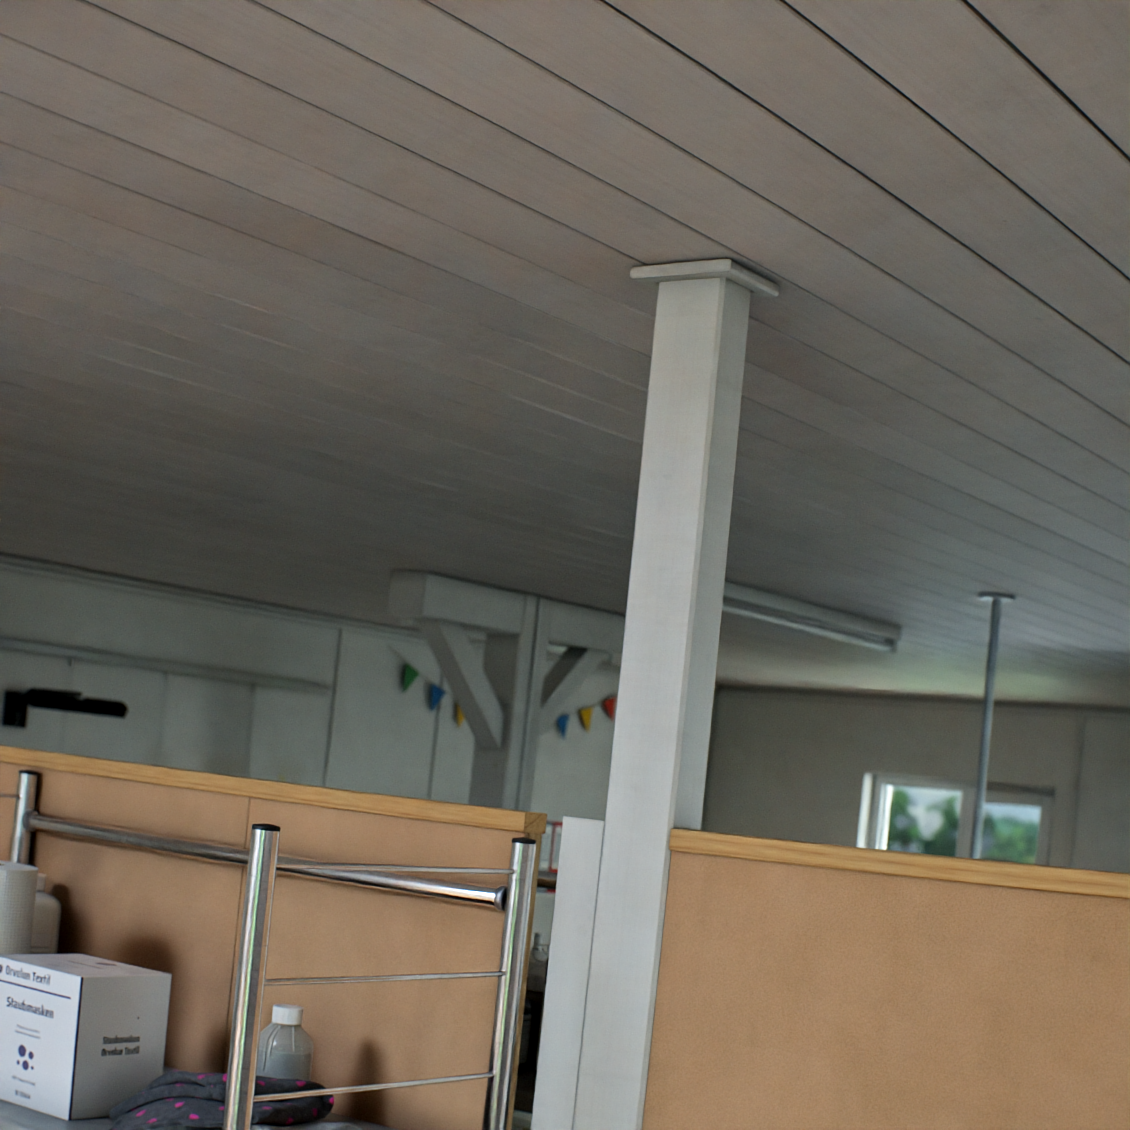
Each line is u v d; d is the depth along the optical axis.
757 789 9.572
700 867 1.810
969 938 1.639
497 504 3.823
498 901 1.905
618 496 3.553
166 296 2.257
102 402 3.049
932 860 1.667
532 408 2.764
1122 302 1.862
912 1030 1.657
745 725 9.668
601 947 1.857
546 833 8.146
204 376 2.749
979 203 1.606
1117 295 1.839
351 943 2.050
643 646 1.881
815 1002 1.717
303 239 1.946
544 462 3.243
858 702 9.313
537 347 2.359
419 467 3.434
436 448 3.204
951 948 1.648
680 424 1.894
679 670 1.852
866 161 1.532
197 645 6.882
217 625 6.961
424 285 2.096
